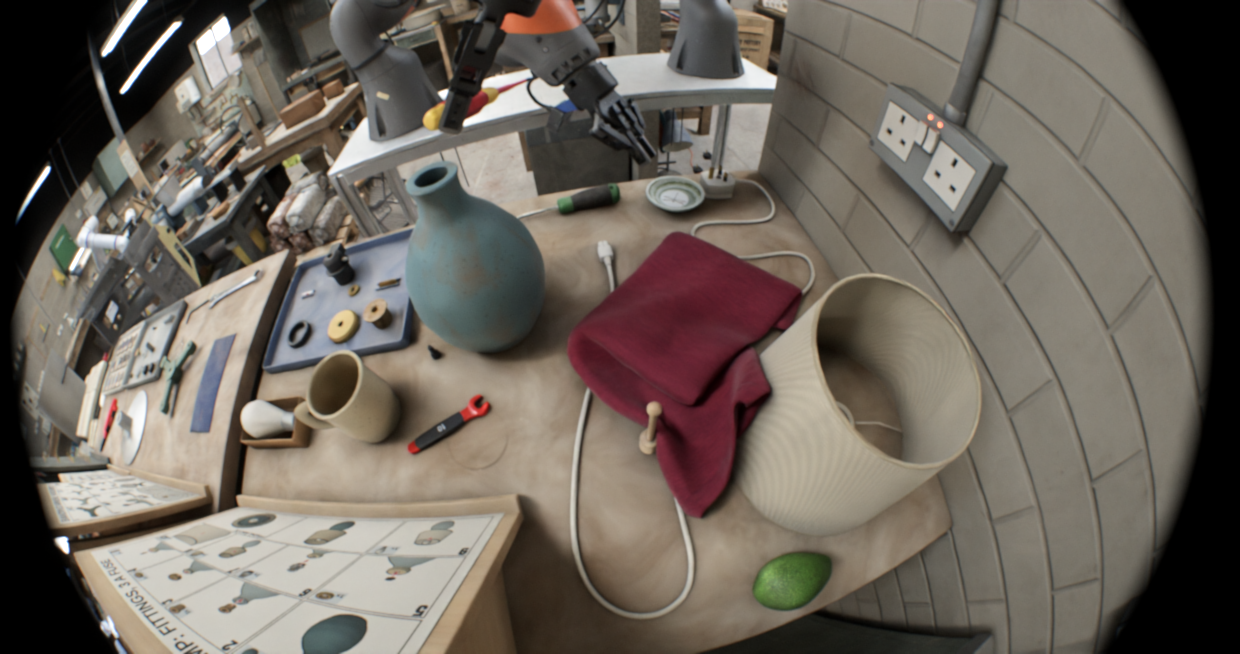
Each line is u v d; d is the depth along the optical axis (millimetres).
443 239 314
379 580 182
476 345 387
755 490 318
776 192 628
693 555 303
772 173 623
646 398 381
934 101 241
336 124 1729
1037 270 173
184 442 312
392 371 440
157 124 1831
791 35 425
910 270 351
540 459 372
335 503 315
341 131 3231
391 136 785
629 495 346
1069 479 120
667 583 291
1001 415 225
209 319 471
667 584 291
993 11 108
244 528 225
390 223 1991
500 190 2075
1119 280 79
